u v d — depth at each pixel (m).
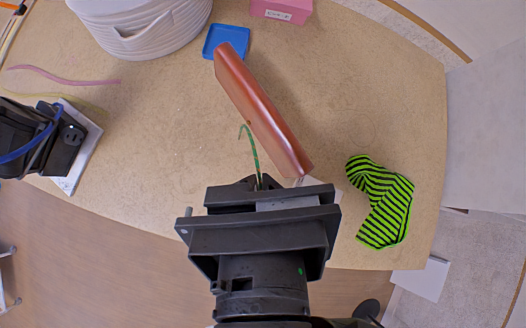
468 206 0.363
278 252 0.119
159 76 0.342
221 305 0.102
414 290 1.022
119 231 1.009
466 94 0.409
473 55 0.365
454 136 0.444
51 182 0.297
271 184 0.183
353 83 0.396
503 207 0.269
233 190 0.147
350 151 0.385
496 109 0.313
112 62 0.329
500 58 0.290
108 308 0.951
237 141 0.355
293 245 0.115
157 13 0.235
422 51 0.443
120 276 0.987
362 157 0.365
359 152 0.388
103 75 0.325
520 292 0.405
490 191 0.311
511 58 0.257
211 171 0.346
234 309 0.095
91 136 0.307
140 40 0.245
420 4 0.318
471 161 0.379
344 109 0.389
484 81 0.347
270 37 0.377
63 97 0.306
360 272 1.198
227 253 0.116
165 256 1.040
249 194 0.143
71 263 0.935
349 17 0.410
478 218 0.770
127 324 0.961
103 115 0.319
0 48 0.259
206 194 0.147
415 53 0.436
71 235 0.952
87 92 0.319
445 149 0.430
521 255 0.473
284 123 0.266
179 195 0.336
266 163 0.360
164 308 1.012
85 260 0.956
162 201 0.331
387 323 1.140
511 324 0.372
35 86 0.296
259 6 0.345
